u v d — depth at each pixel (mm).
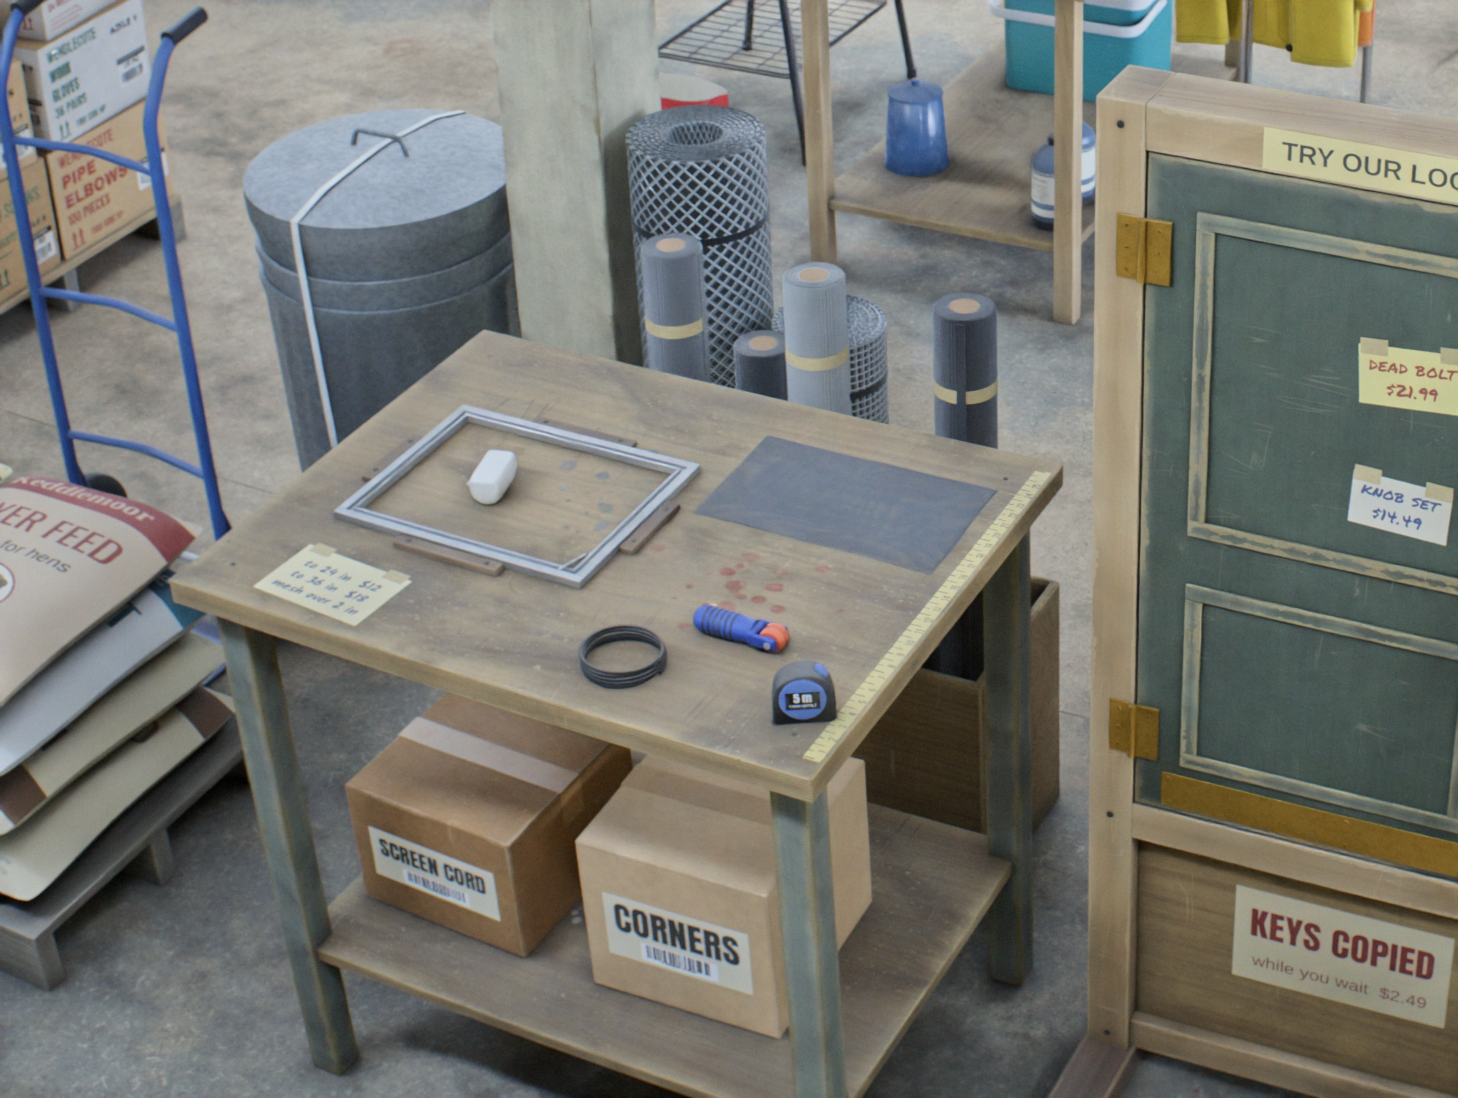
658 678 2871
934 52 6864
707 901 3115
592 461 3299
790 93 6596
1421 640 2976
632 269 4265
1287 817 3163
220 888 3732
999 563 3157
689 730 2785
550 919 3344
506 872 3236
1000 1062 3476
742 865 3126
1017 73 6162
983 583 3115
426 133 4366
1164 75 2908
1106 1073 3394
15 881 3468
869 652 2931
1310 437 2928
